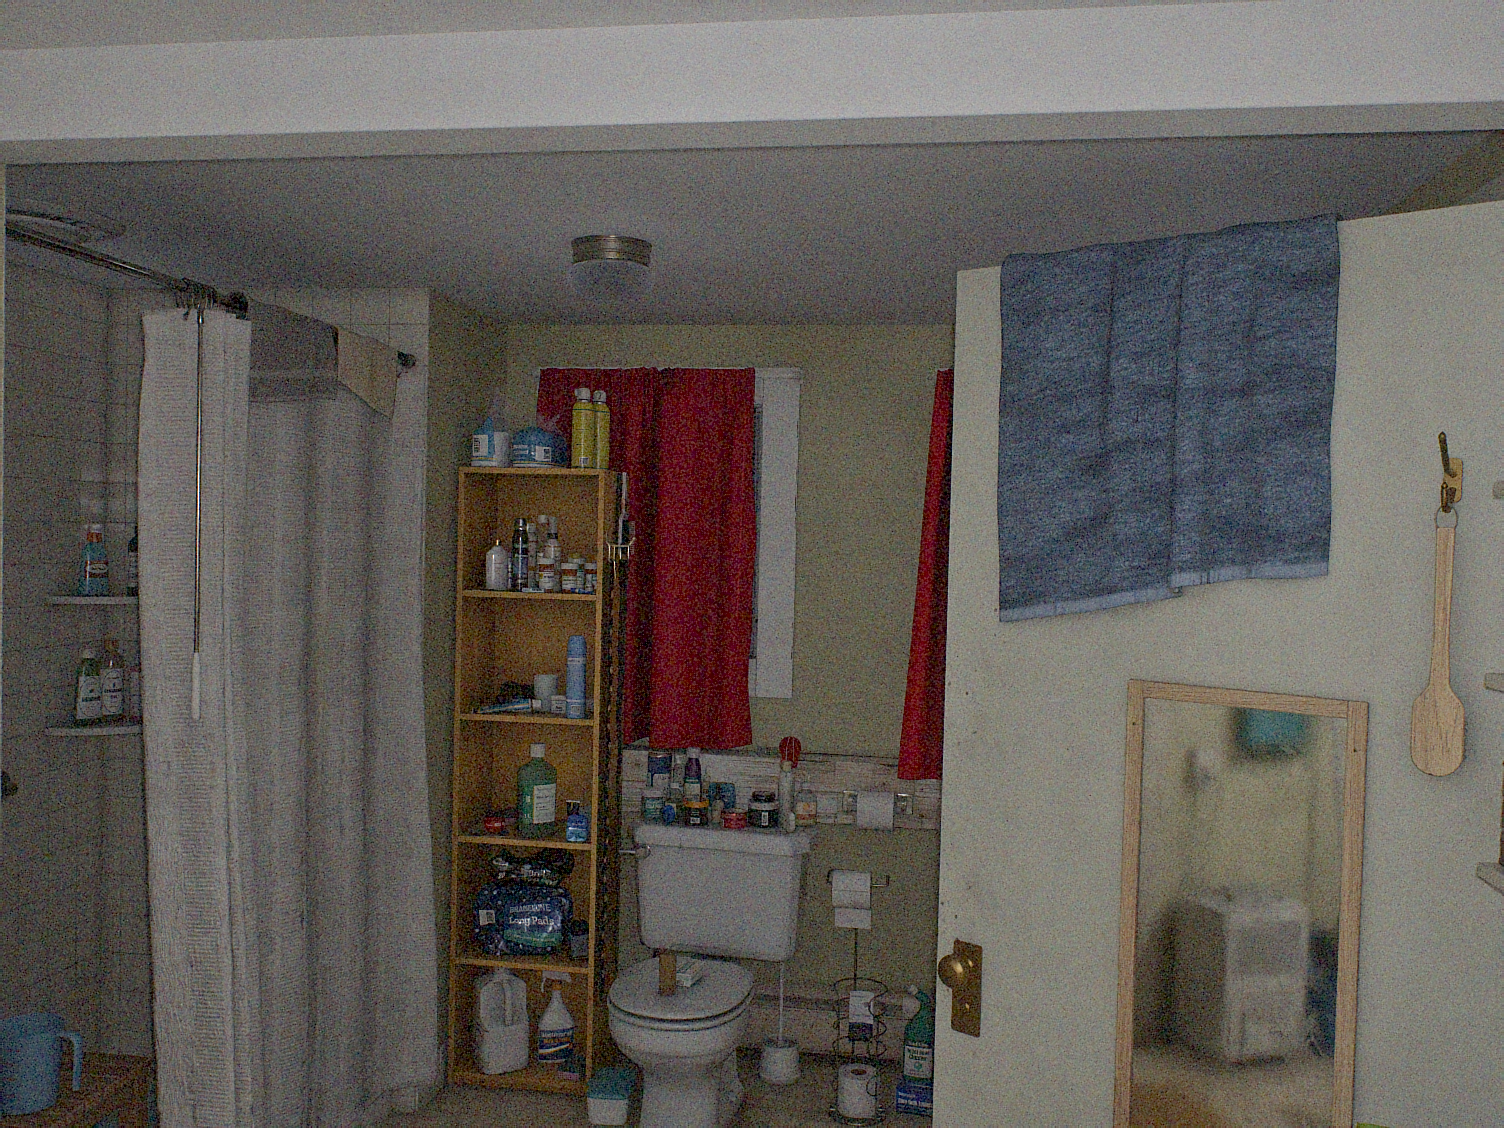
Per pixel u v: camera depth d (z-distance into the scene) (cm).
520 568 351.4
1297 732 181.8
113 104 167.9
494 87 159.7
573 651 348.0
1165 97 147.1
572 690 348.3
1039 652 208.6
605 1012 362.3
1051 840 207.4
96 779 347.0
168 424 234.7
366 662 315.0
